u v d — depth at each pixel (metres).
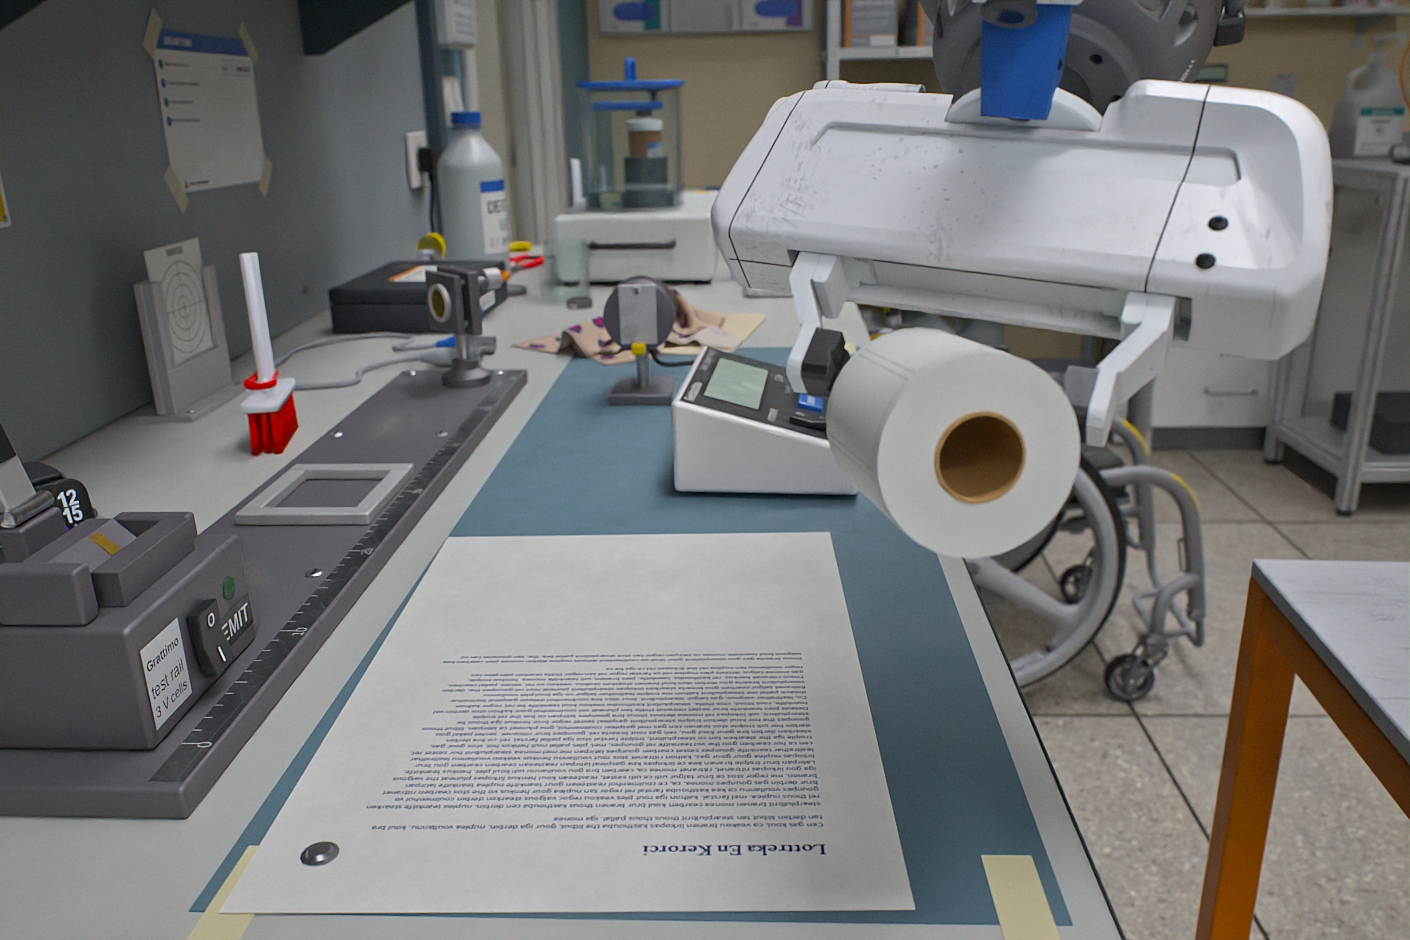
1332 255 3.391
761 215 0.393
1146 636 2.157
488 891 0.389
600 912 0.379
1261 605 0.964
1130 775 1.967
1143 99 0.358
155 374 0.951
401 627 0.583
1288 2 3.707
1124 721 2.133
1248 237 0.332
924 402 0.312
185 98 1.084
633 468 0.819
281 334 1.304
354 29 1.355
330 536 0.670
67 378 0.900
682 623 0.581
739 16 3.720
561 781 0.450
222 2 1.161
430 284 0.986
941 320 3.716
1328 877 1.704
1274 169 0.339
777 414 0.765
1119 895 1.679
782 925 0.372
